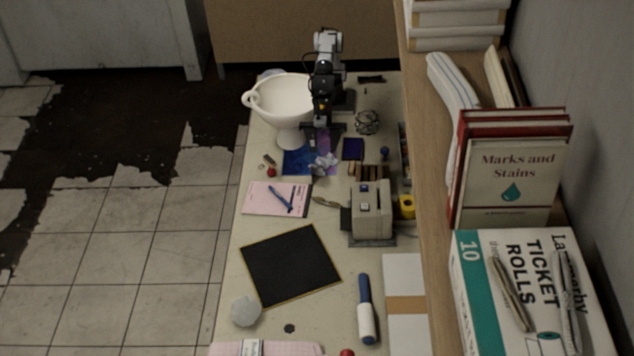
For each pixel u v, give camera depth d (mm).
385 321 1697
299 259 1860
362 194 1888
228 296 1780
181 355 2660
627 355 803
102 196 3380
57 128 3837
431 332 1248
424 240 995
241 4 3725
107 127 3813
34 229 3233
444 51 1383
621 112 813
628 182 796
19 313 2851
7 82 4121
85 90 4115
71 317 2824
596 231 906
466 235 889
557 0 1057
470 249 870
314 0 3697
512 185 903
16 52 4001
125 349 2693
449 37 1357
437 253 975
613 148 841
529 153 859
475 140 865
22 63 4061
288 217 1989
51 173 3540
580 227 970
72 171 3546
